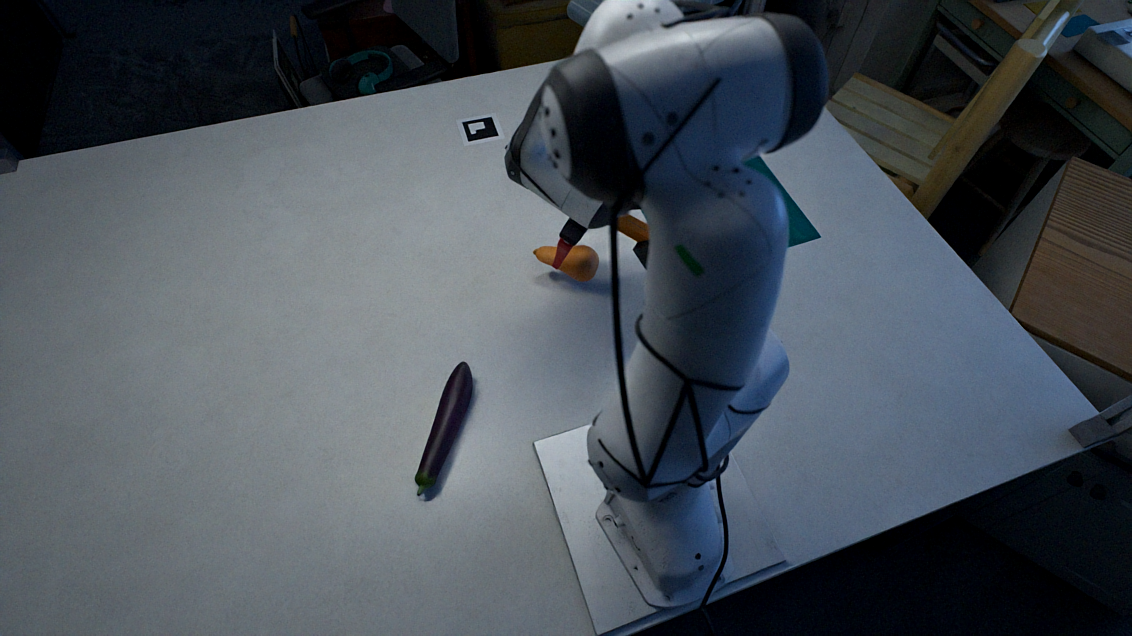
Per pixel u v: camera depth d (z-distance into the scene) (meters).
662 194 0.435
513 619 0.844
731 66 0.415
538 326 1.118
